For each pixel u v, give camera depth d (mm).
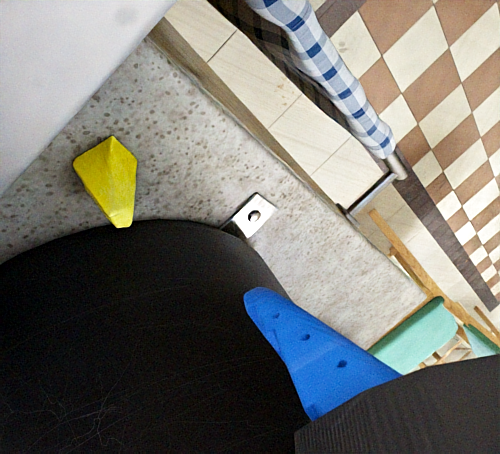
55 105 79
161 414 168
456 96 1785
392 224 2189
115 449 159
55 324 192
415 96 1670
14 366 183
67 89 79
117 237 226
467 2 1493
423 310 1743
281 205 292
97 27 75
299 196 294
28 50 72
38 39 72
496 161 2270
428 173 2046
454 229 2543
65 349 184
